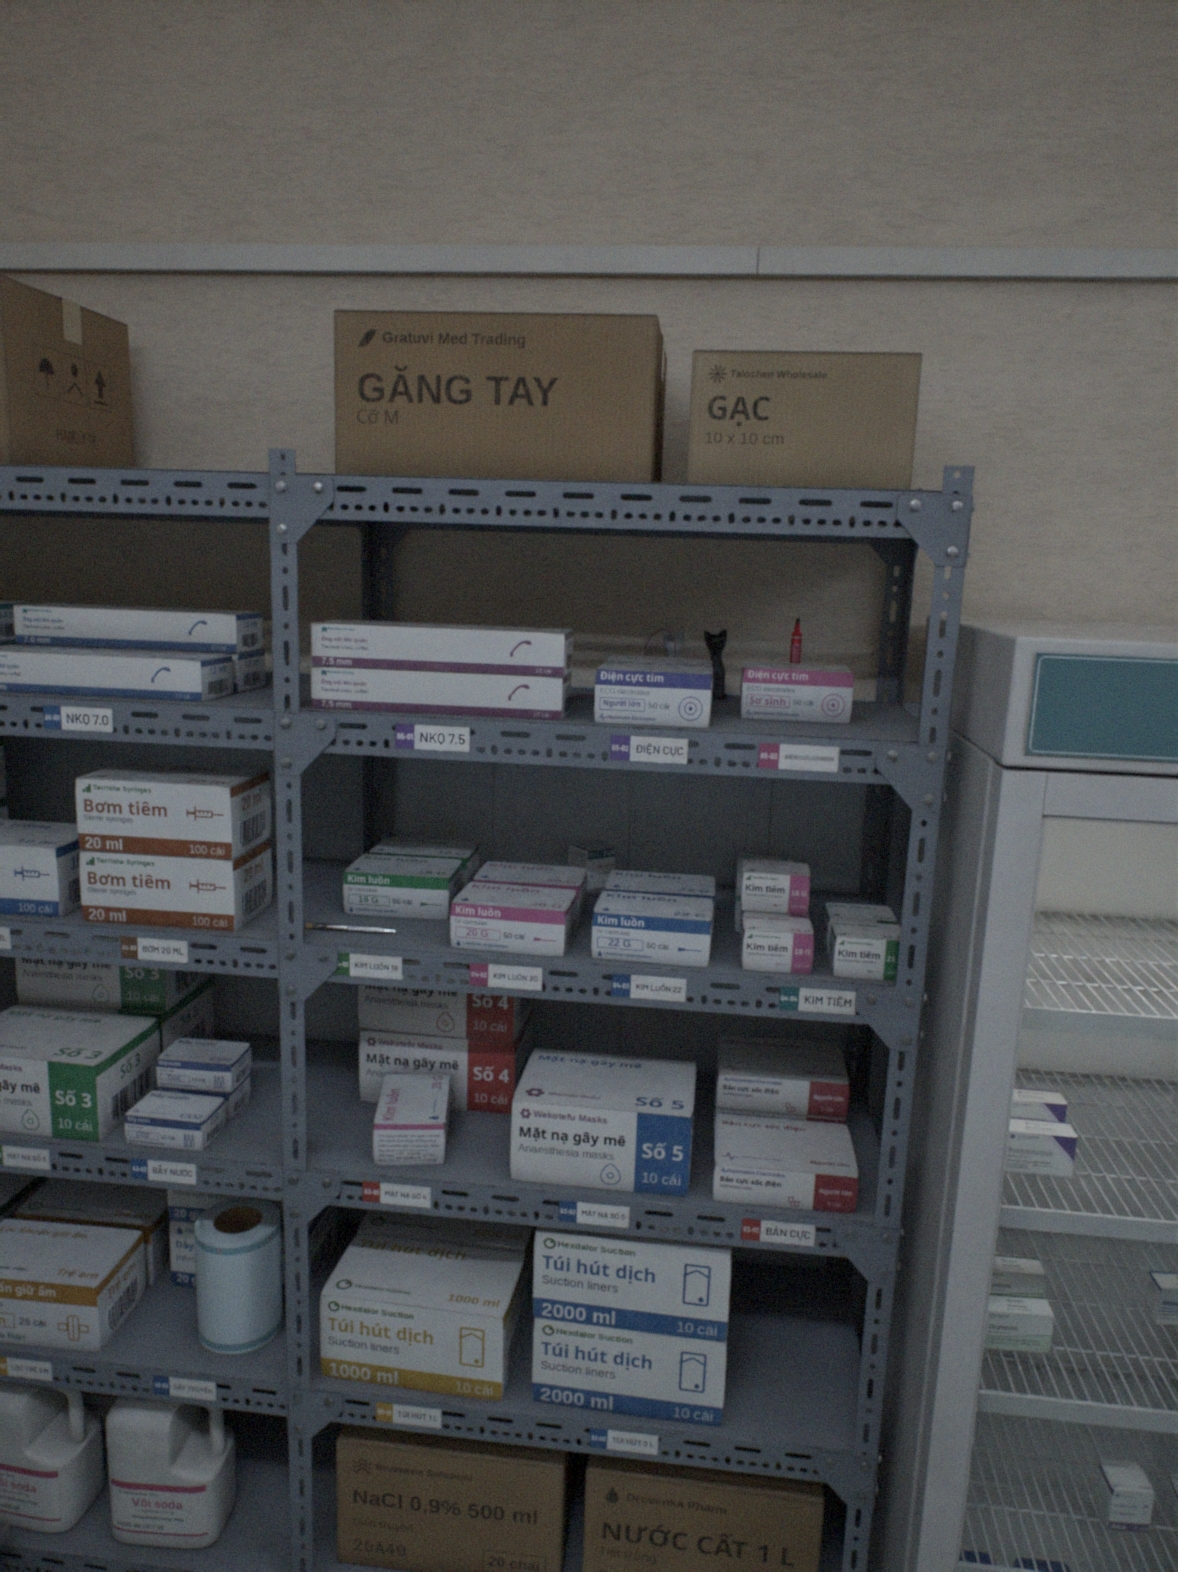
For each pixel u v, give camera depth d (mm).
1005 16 1716
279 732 1574
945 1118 1496
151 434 1994
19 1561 1915
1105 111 1724
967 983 1422
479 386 1517
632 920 1587
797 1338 1930
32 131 1919
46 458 1683
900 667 1888
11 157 1932
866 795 1965
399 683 1559
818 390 1486
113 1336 1875
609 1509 1822
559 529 1916
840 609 1912
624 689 1525
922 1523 1501
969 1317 1437
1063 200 1754
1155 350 1779
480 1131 1830
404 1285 1798
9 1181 2104
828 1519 2023
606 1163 1664
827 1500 2064
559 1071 1764
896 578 1869
